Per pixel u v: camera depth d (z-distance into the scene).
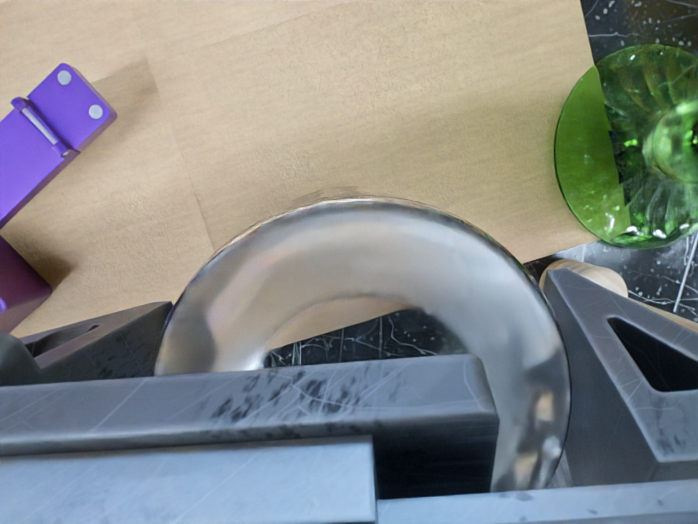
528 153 0.173
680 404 0.070
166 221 0.172
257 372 0.050
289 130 0.169
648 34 0.173
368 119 0.169
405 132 0.170
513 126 0.171
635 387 0.074
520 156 0.173
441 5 0.165
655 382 0.085
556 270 0.100
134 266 0.174
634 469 0.070
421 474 0.050
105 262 0.173
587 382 0.085
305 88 0.167
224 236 0.173
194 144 0.169
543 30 0.167
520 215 0.176
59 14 0.161
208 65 0.165
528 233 0.177
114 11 0.162
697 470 0.065
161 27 0.163
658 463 0.064
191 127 0.168
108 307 0.176
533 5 0.166
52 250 0.172
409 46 0.166
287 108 0.168
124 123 0.167
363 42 0.166
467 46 0.167
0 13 0.160
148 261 0.174
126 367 0.085
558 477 1.178
